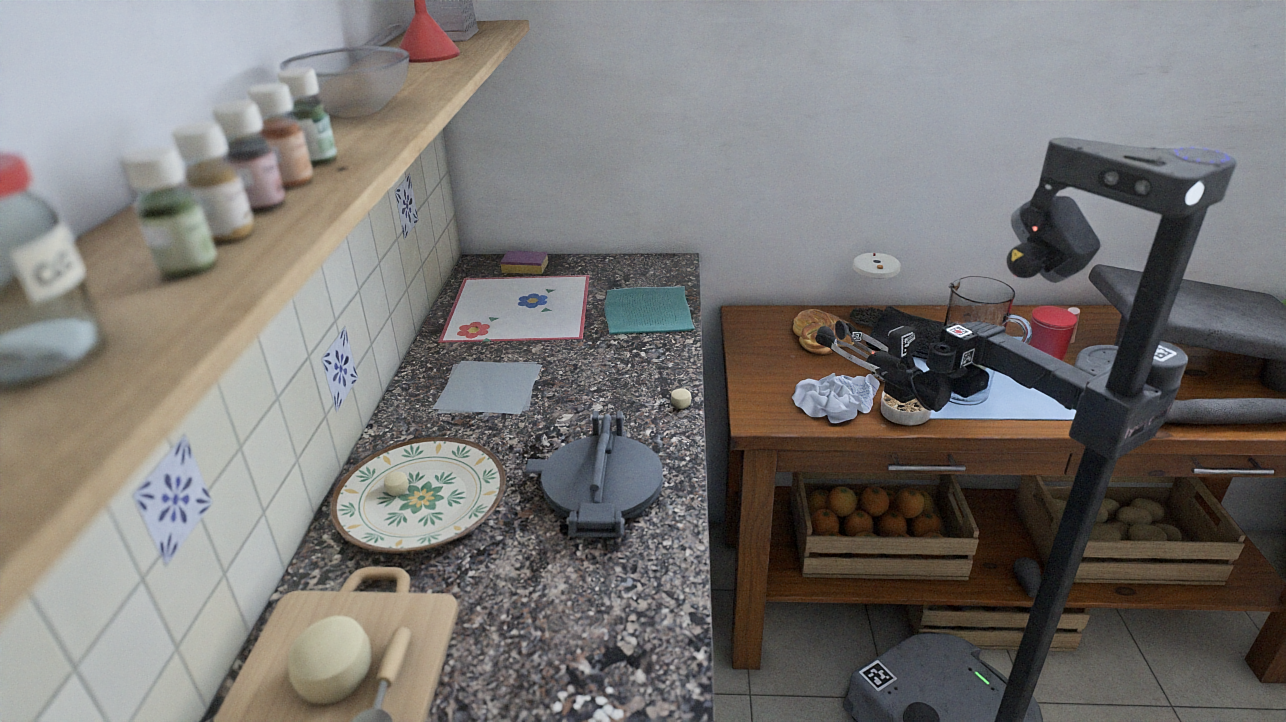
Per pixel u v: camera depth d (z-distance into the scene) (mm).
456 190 1967
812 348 1858
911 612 2112
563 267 1972
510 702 958
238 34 1033
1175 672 1994
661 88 1814
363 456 1365
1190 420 1579
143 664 847
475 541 1187
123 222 782
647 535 1187
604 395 1498
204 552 954
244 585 1041
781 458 1708
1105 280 1754
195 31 942
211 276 672
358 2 1412
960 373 1402
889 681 1813
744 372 1807
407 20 1661
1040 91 1775
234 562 1018
